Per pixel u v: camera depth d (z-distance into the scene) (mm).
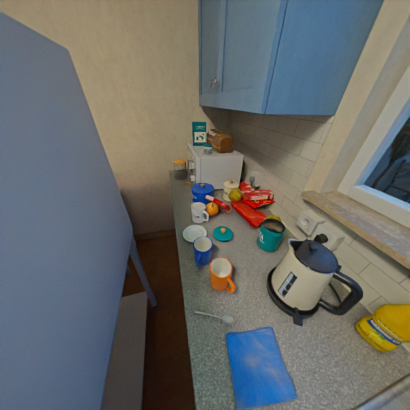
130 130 1255
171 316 1257
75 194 378
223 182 1161
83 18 888
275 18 377
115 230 596
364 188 604
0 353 187
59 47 398
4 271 204
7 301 202
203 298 535
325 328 475
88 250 400
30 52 300
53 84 354
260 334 451
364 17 417
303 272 425
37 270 250
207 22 853
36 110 294
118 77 1063
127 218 771
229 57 653
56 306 277
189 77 1169
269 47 409
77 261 351
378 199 549
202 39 977
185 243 739
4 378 188
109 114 1162
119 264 589
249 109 541
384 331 408
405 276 432
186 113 1296
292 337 454
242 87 582
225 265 580
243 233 810
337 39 429
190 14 992
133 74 1075
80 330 329
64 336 285
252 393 354
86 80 1030
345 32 425
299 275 437
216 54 766
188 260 661
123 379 816
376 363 414
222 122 1415
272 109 488
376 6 411
